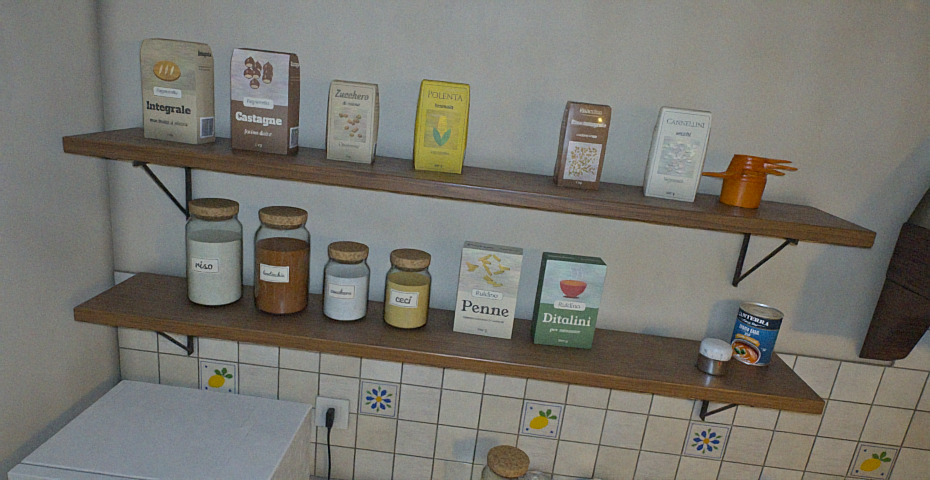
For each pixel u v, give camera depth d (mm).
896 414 1419
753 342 1278
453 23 1239
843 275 1340
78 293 1328
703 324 1395
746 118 1256
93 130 1312
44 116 1164
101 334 1430
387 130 1312
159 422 1283
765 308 1316
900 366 1383
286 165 1103
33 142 1144
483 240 1370
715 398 1171
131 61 1304
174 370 1511
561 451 1507
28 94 1118
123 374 1524
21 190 1129
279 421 1334
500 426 1496
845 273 1339
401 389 1484
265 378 1500
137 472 1127
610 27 1222
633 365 1224
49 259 1225
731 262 1348
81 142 1115
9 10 1053
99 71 1309
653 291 1380
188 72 1155
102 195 1370
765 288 1360
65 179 1243
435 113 1159
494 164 1318
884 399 1410
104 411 1300
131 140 1156
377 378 1479
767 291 1362
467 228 1364
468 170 1255
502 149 1308
